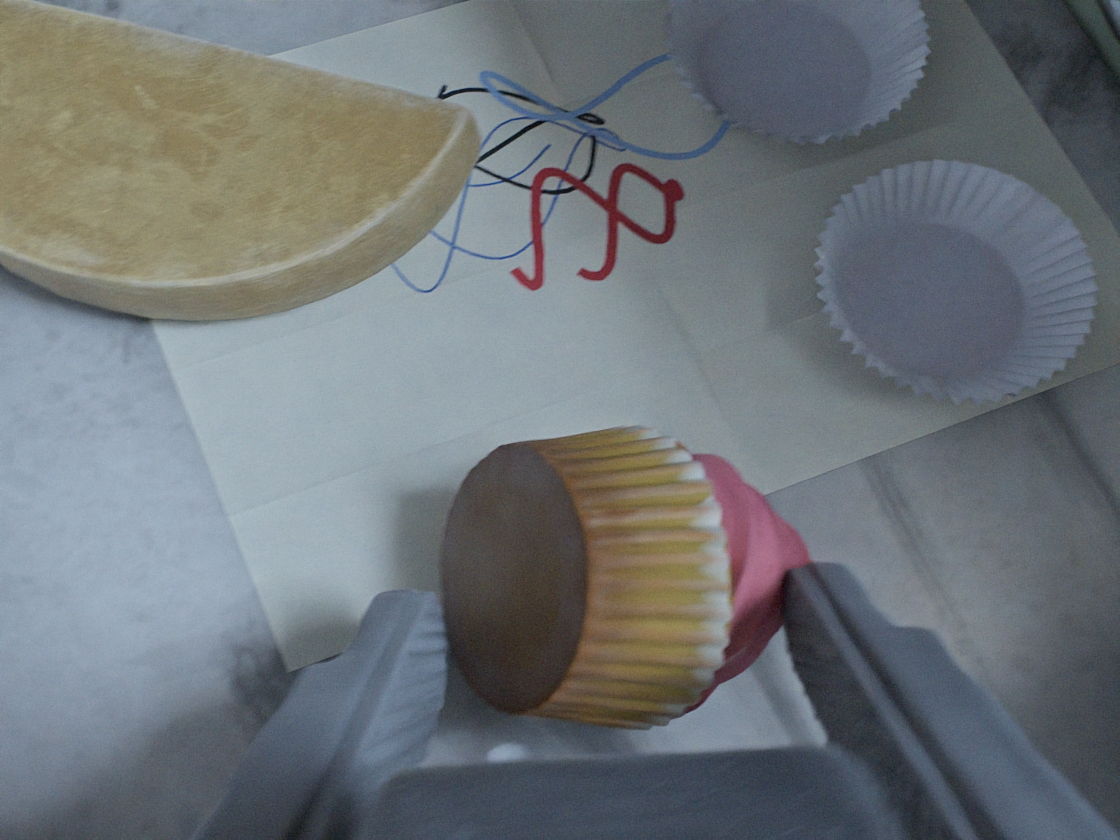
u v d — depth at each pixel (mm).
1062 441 228
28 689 200
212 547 210
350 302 226
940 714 114
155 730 200
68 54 207
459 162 214
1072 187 246
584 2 252
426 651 161
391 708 136
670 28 235
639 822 53
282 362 222
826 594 155
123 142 203
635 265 233
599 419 222
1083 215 244
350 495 215
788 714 208
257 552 210
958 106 250
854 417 226
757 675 210
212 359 221
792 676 210
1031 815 95
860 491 222
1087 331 218
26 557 207
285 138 204
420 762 148
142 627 205
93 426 216
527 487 166
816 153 244
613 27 250
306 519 213
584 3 252
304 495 214
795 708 208
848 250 234
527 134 241
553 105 243
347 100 207
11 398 216
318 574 210
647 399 224
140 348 221
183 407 218
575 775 58
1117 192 246
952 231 239
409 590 172
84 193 200
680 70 232
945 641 214
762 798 54
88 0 244
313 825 104
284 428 218
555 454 162
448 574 190
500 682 167
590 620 148
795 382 227
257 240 199
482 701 205
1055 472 226
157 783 197
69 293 209
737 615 166
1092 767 208
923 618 215
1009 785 100
